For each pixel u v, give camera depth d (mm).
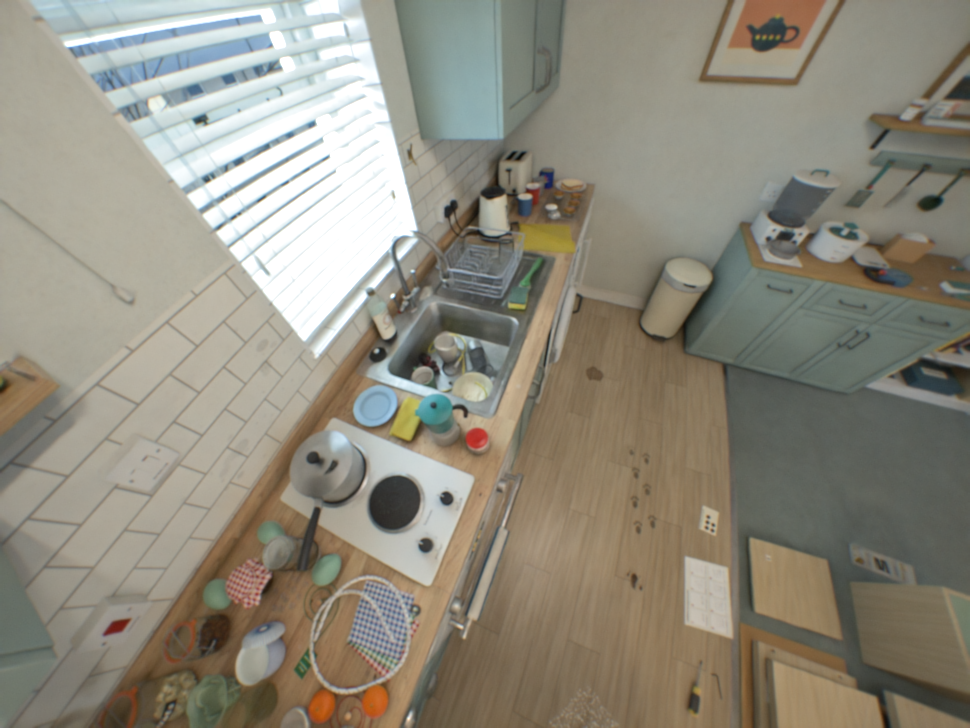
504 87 800
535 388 1571
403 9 709
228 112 628
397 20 735
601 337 2138
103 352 412
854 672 974
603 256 2067
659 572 1284
